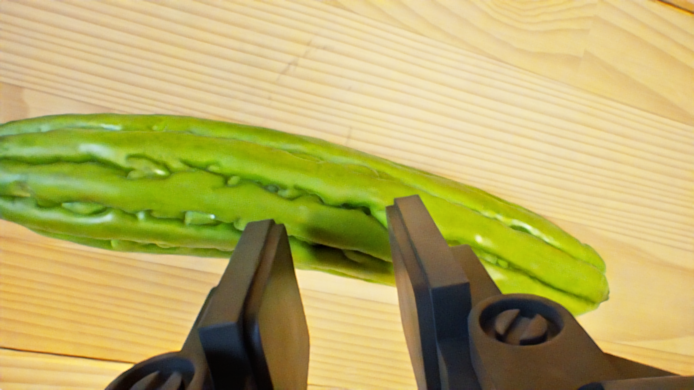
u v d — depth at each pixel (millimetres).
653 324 185
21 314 138
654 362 191
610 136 156
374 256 114
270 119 135
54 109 124
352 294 156
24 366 143
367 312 160
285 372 72
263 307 64
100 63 122
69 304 140
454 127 145
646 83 153
